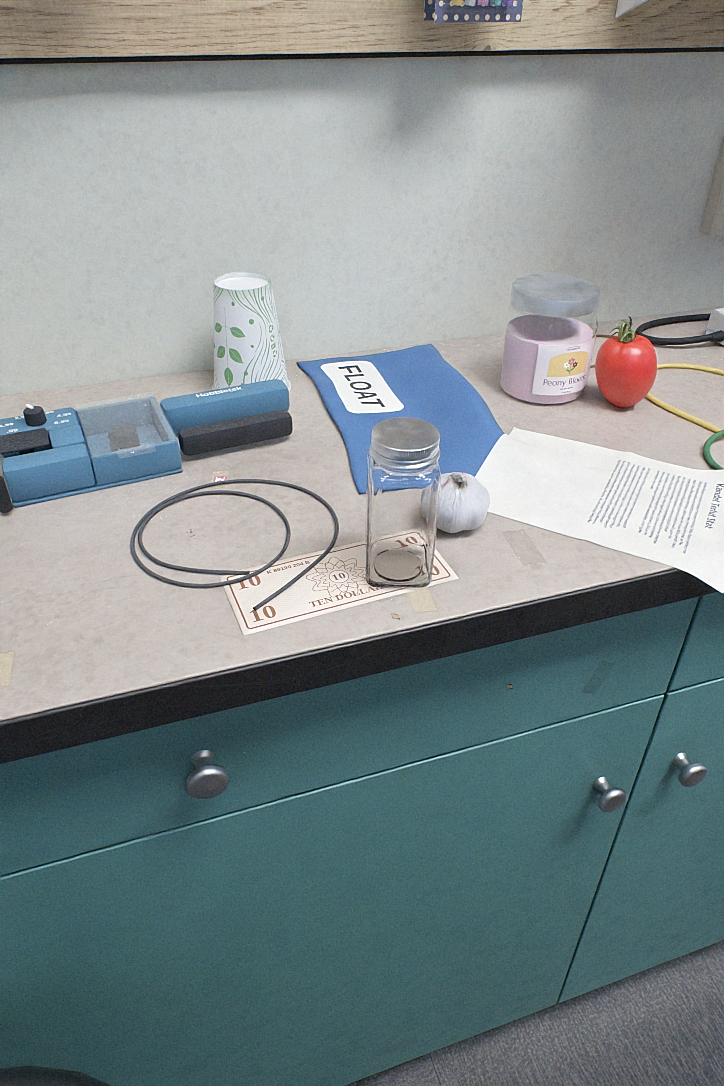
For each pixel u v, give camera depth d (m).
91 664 0.473
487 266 0.859
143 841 0.584
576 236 0.873
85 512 0.604
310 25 0.655
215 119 0.691
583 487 0.640
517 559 0.562
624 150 0.833
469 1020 1.015
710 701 0.738
